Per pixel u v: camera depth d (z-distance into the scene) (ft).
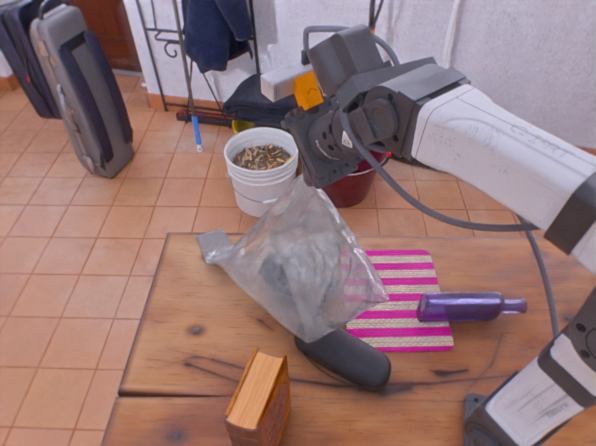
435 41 6.843
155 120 8.628
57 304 5.752
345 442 2.110
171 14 7.529
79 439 4.604
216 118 8.465
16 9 5.673
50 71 6.167
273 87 1.759
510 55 6.724
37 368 5.154
